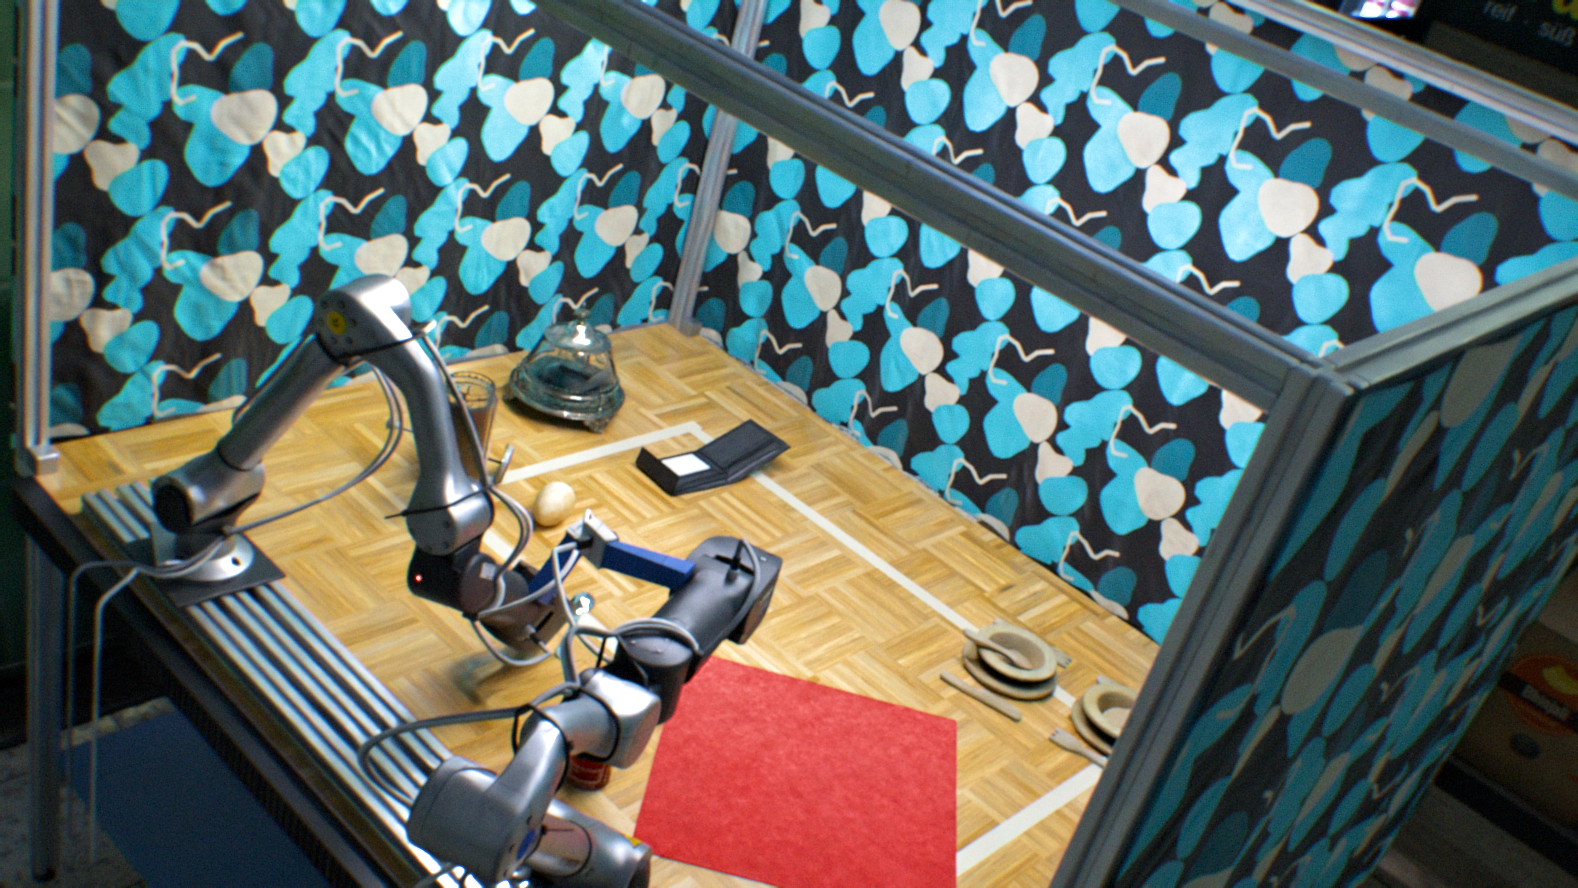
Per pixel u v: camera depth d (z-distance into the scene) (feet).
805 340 8.329
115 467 6.278
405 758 5.135
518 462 7.111
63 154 5.737
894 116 7.552
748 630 4.708
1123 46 6.662
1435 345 2.718
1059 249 2.685
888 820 5.627
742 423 7.747
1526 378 3.206
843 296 8.025
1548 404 3.596
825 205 8.005
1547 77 7.553
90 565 5.544
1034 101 7.019
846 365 8.125
